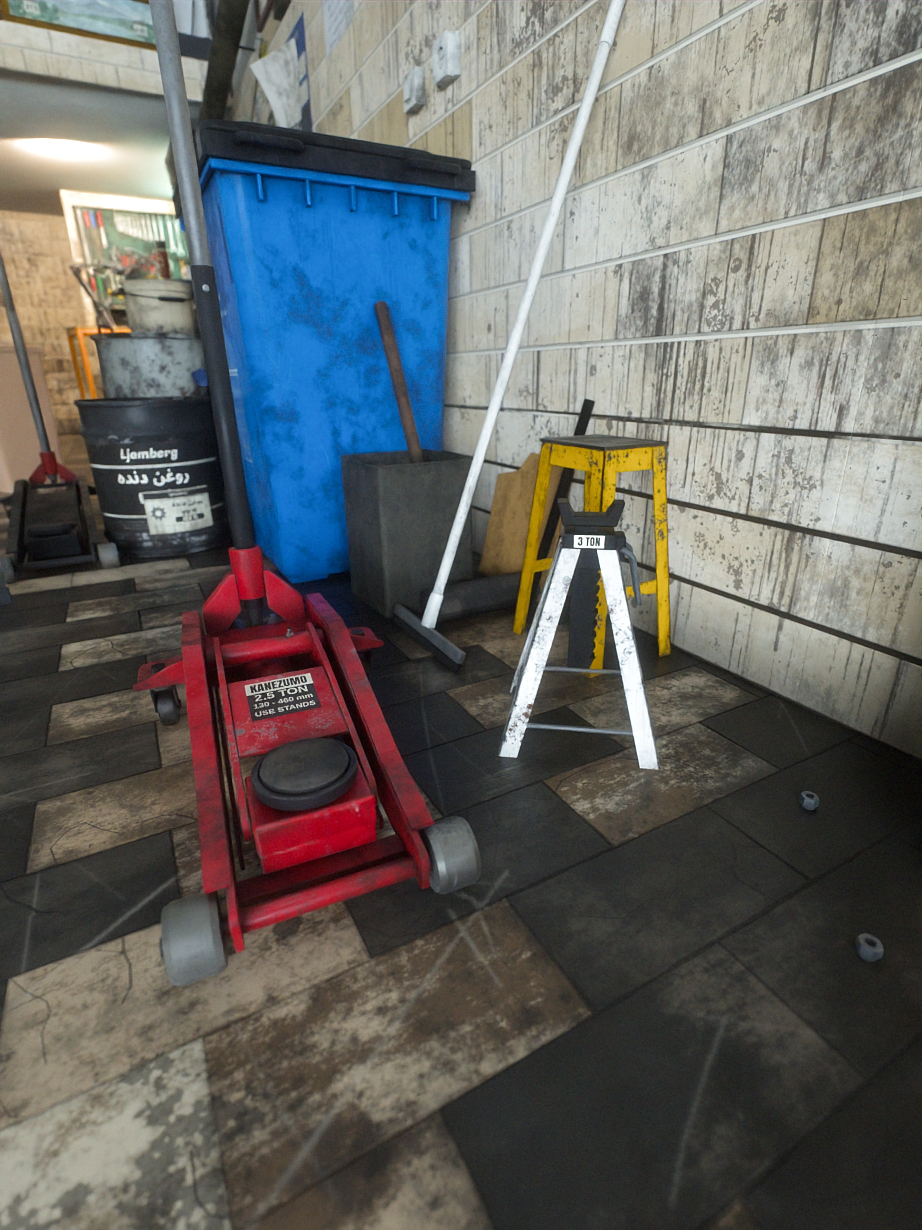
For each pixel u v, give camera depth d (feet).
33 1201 1.355
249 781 2.210
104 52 10.071
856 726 3.042
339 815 2.093
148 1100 1.541
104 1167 1.411
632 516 4.134
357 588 4.970
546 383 4.674
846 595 2.963
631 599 4.295
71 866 2.285
